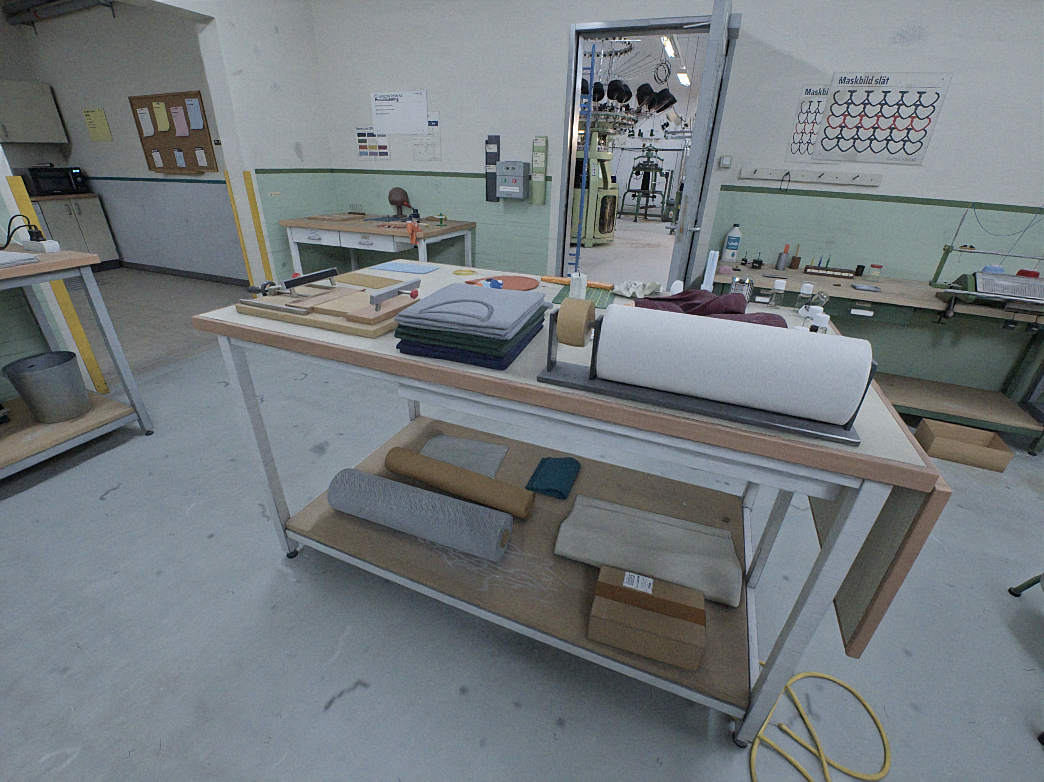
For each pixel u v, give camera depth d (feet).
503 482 5.158
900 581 2.326
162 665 3.939
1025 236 7.590
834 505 3.314
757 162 8.706
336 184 12.628
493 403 3.033
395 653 4.157
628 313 2.453
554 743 3.530
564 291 4.769
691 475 6.773
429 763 3.376
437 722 3.640
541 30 9.152
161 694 3.716
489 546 4.266
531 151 10.256
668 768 3.389
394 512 4.582
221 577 4.830
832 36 7.508
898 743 3.545
